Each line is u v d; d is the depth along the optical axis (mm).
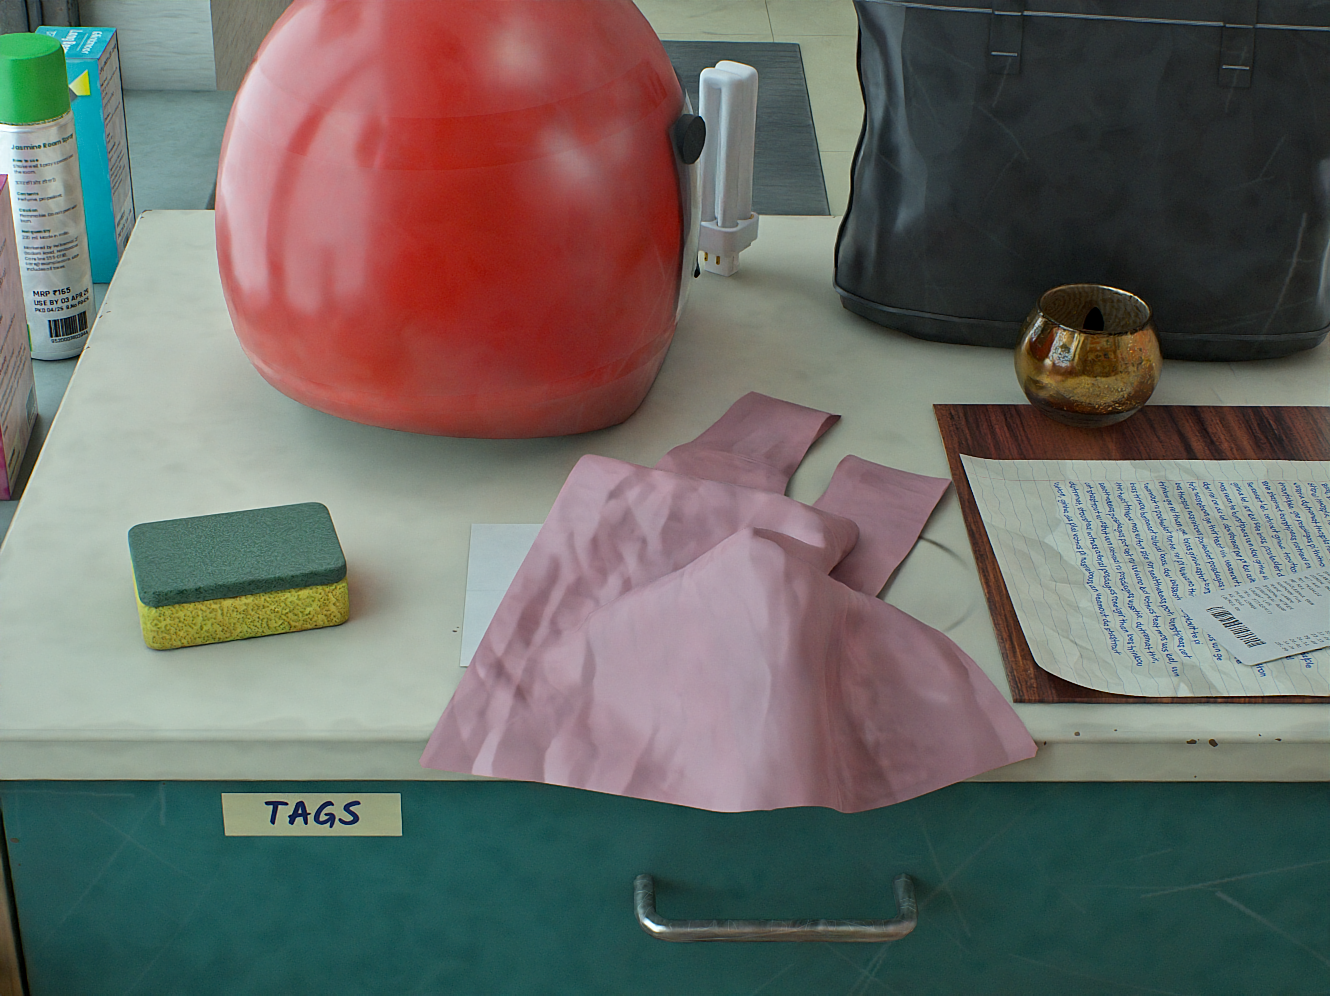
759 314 1376
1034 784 1048
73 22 1934
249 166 1141
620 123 1153
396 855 1058
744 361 1323
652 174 1174
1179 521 1170
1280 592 1113
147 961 1087
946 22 1281
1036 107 1281
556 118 1125
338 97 1111
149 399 1267
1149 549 1147
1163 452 1234
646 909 1046
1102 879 1077
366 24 1121
